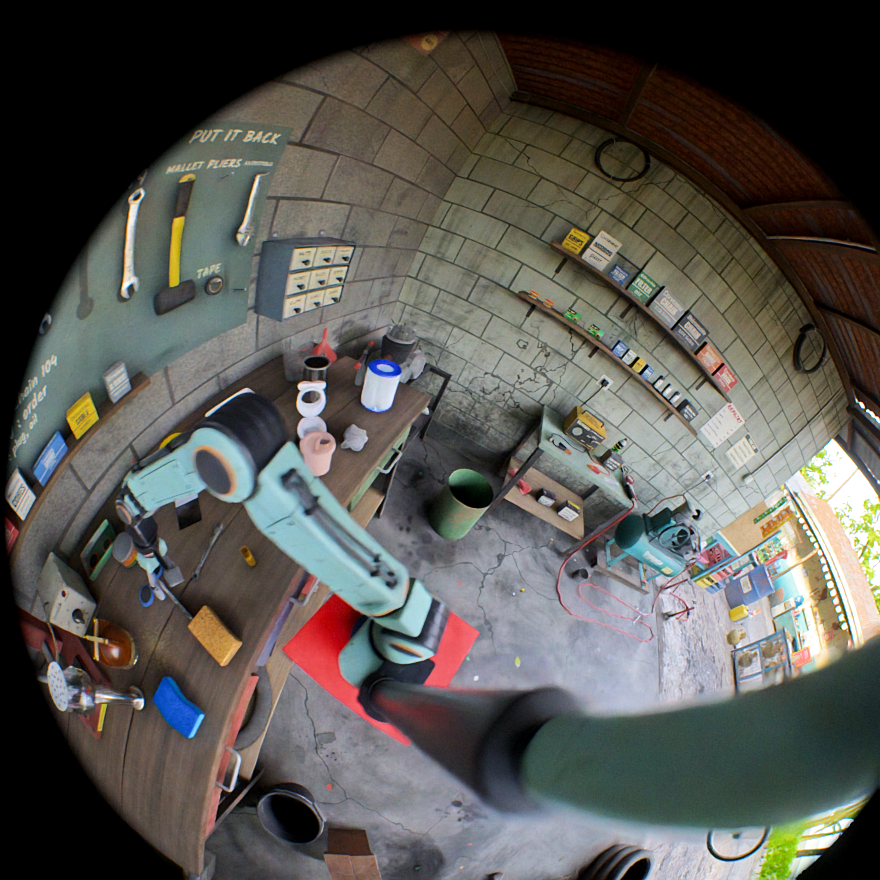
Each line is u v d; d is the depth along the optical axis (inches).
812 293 17.07
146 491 5.10
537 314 51.36
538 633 63.04
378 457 28.13
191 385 16.72
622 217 29.53
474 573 64.72
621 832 33.04
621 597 84.48
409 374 50.90
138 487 4.89
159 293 5.58
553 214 33.18
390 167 16.68
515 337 56.58
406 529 62.72
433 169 22.64
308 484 6.98
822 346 24.92
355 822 22.32
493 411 72.64
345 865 11.37
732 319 36.03
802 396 37.79
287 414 25.06
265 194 7.76
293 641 17.56
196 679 9.28
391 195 22.74
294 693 32.93
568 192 28.32
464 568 64.24
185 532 13.75
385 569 9.93
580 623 70.53
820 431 40.04
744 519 81.66
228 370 21.60
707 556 118.50
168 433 15.49
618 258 37.01
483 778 2.12
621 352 47.57
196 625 10.75
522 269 44.27
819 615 141.38
